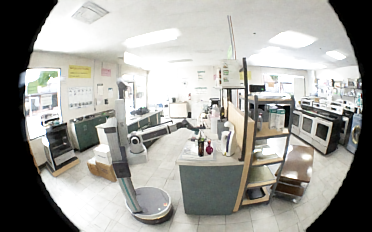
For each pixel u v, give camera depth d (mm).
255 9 1541
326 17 805
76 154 2394
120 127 1248
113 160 923
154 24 2163
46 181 738
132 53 3894
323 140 1884
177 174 2312
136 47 3375
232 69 1153
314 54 2893
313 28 1416
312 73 5741
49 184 747
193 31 2684
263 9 1479
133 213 972
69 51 2090
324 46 1940
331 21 789
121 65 5258
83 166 1978
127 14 1584
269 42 3003
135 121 2871
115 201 1309
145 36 2715
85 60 3076
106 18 1482
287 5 1129
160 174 2286
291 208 916
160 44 3437
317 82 5263
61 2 452
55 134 1779
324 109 2352
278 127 1173
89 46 2356
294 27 1734
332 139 1630
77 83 2843
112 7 1243
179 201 1554
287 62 5052
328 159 1500
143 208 1096
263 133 1188
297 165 1353
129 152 1161
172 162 2789
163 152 3300
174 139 4273
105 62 4154
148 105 8115
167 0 1420
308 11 994
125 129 1277
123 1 1195
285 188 1252
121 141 1257
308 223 433
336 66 3141
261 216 1017
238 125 1577
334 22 737
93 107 3635
